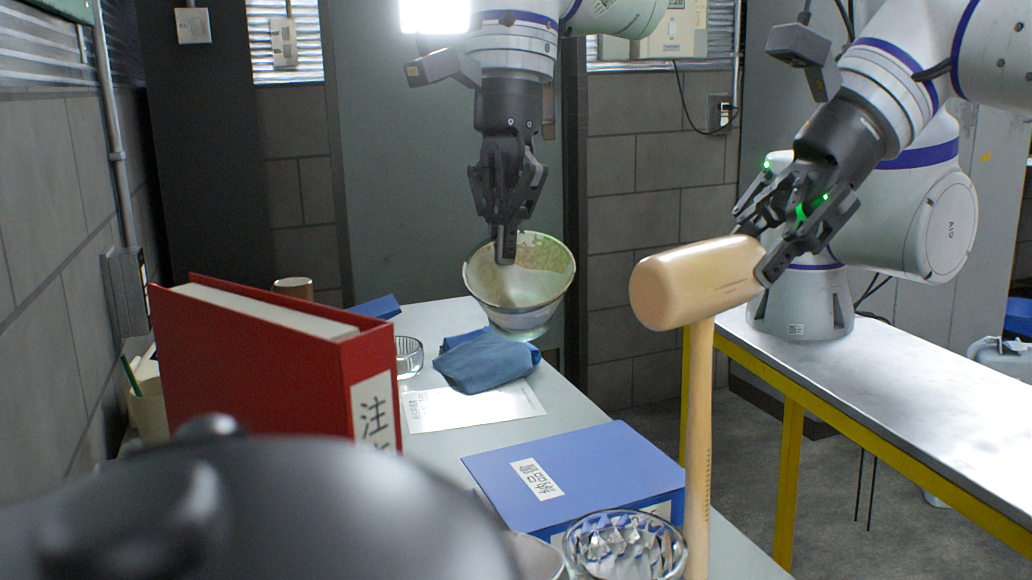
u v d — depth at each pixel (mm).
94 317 1107
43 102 956
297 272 2374
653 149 2751
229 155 1878
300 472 149
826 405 1090
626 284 2840
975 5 612
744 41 2791
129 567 90
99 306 1151
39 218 878
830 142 665
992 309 2811
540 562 717
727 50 2772
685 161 2813
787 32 649
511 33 727
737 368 3034
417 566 120
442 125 2553
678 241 2883
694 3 2536
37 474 761
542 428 1091
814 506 2256
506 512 796
